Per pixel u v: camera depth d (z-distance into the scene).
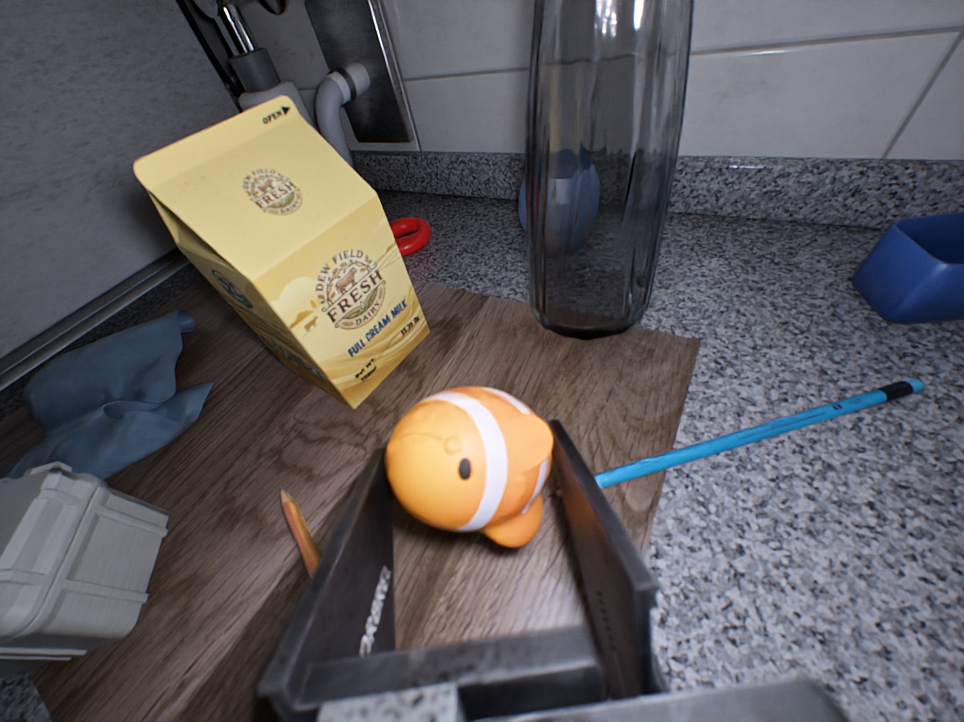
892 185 0.235
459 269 0.316
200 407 0.256
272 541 0.190
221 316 0.336
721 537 0.155
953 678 0.119
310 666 0.066
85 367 0.280
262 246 0.162
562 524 0.170
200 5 0.321
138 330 0.296
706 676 0.130
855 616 0.132
